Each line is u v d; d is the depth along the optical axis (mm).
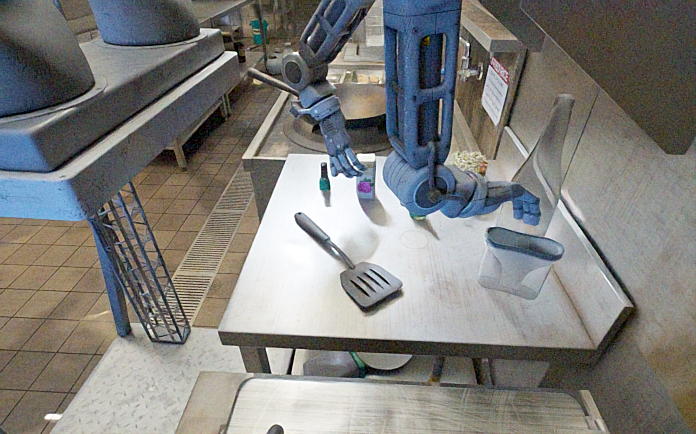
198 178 2484
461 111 1465
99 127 383
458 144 1370
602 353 582
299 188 925
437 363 1043
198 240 1980
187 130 2653
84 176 342
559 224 690
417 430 388
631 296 523
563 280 669
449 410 404
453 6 345
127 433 1042
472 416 399
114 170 380
